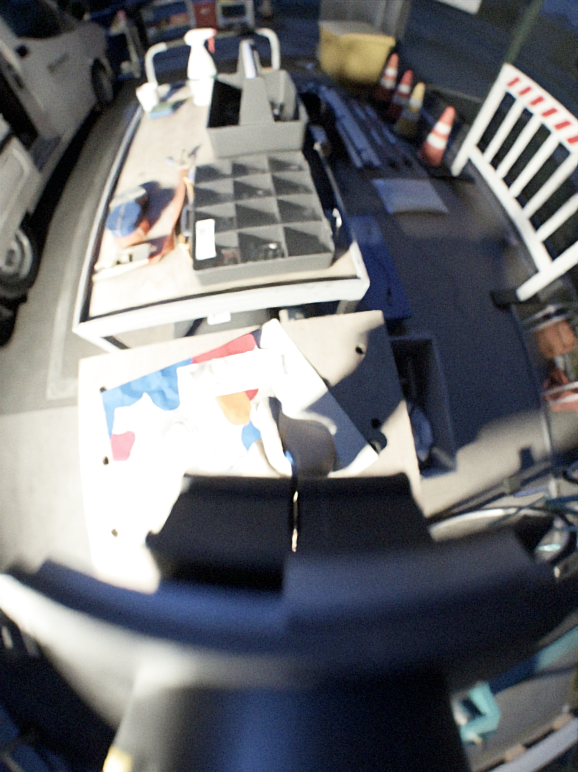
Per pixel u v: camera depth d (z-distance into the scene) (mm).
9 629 800
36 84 923
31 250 1350
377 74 1931
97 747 641
